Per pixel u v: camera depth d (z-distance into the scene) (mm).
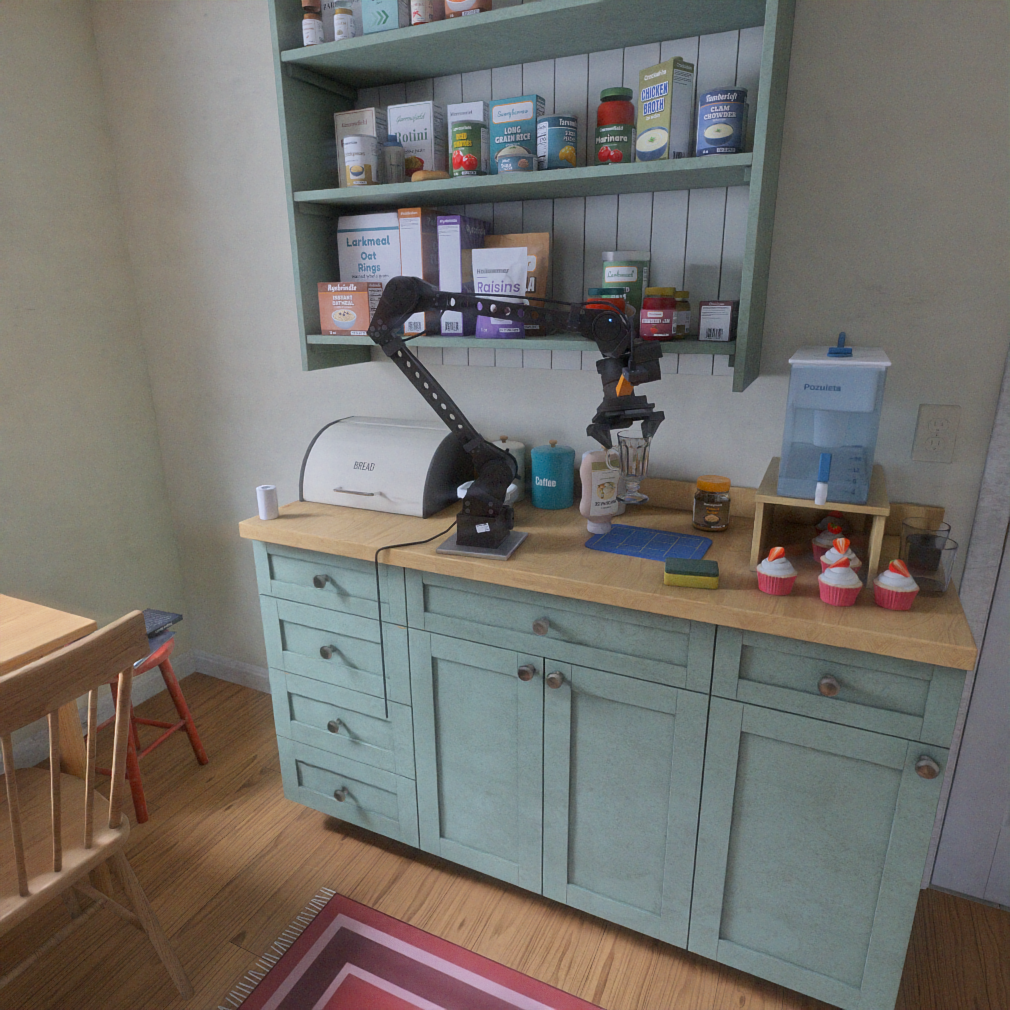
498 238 1598
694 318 1584
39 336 2079
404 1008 1442
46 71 2009
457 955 1556
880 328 1444
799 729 1219
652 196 1552
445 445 1692
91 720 1176
